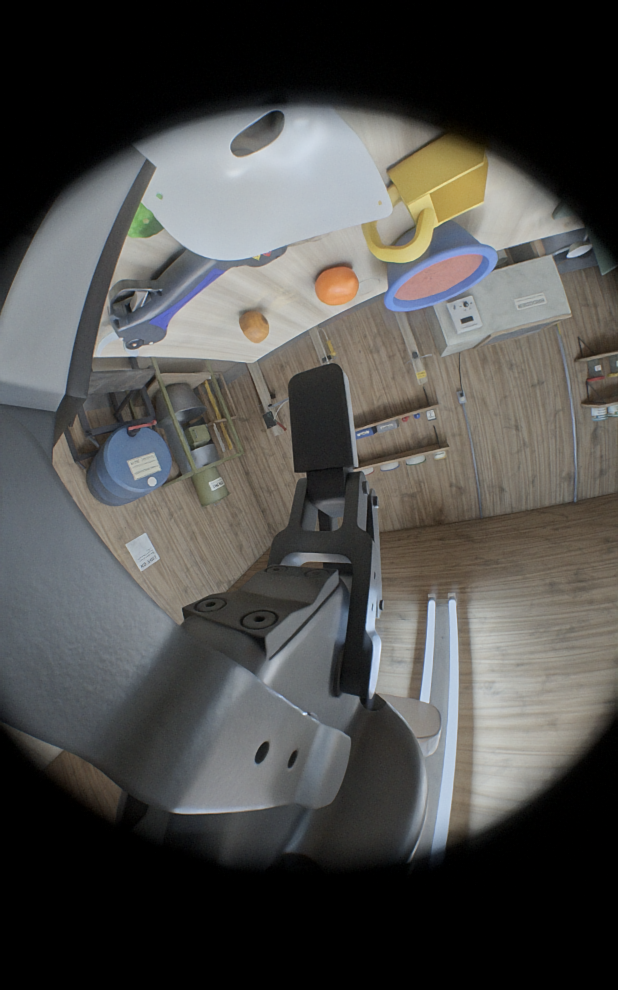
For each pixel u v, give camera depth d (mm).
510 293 874
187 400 1848
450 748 546
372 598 60
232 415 2861
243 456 3033
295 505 82
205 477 2033
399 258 177
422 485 2172
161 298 183
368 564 61
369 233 173
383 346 1851
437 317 1122
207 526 2464
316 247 226
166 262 171
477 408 1700
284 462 2784
